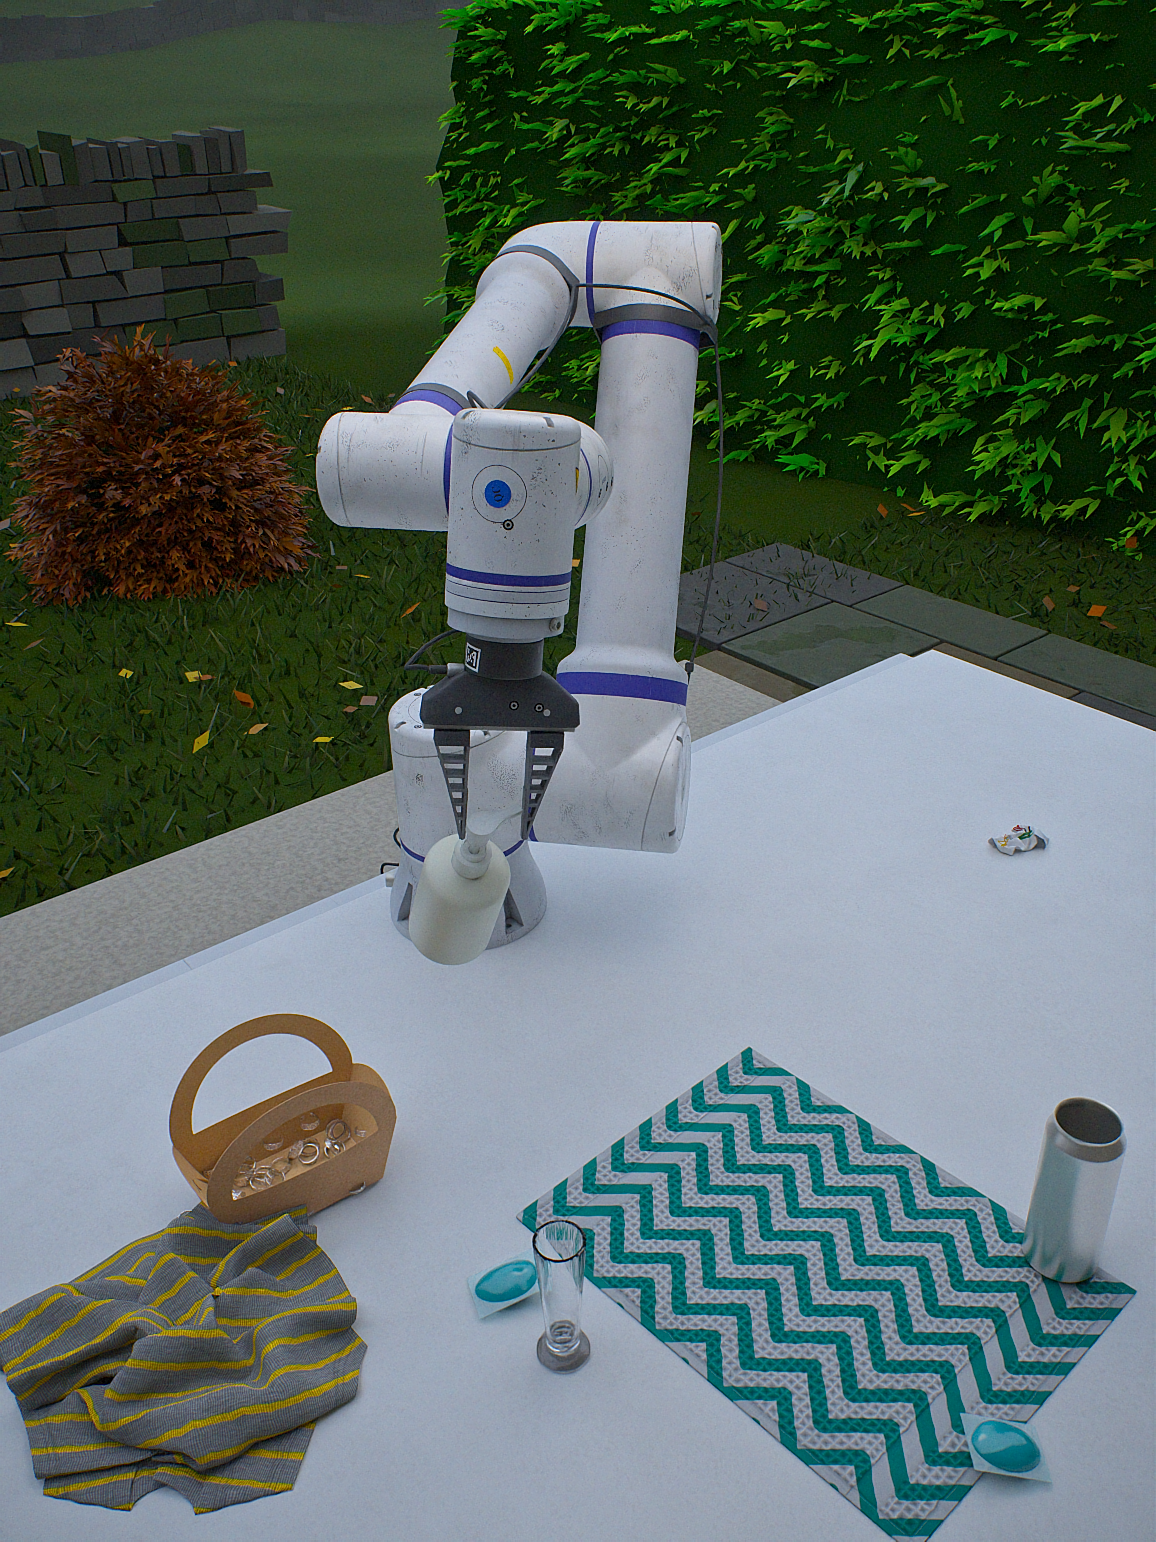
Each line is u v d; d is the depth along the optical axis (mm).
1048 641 4552
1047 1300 1175
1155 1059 1450
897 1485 1028
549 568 1035
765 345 6485
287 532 5358
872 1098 1403
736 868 1793
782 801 1946
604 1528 1004
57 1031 1518
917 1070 1440
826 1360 1125
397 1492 1031
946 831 1867
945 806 1927
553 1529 1004
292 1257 1208
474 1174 1318
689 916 1697
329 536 5659
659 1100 1406
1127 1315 1163
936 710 2198
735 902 1723
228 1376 1102
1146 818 1890
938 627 4669
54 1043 1500
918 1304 1173
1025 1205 1273
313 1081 1343
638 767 1513
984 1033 1491
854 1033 1495
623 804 1516
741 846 1841
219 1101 1414
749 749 2089
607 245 1561
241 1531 1006
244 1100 1415
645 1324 1159
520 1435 1072
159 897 3056
